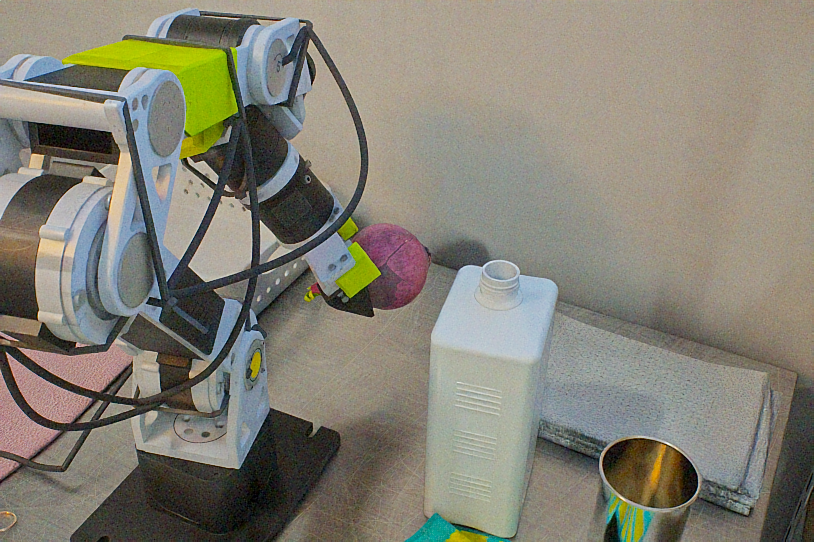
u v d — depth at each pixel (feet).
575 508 2.224
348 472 2.309
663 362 2.578
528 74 2.637
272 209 2.075
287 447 2.333
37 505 2.204
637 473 2.126
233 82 1.683
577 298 2.977
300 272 3.005
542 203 2.847
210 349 1.806
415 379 2.606
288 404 2.511
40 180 1.360
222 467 2.027
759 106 2.373
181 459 2.045
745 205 2.535
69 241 1.282
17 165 1.435
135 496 2.191
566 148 2.705
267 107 2.103
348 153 3.111
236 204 3.237
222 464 2.019
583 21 2.476
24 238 1.288
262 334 2.056
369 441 2.400
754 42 2.295
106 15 3.306
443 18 2.671
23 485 2.256
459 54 2.709
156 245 1.409
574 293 2.973
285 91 1.936
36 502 2.212
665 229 2.692
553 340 2.653
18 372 2.584
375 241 2.369
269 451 2.176
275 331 2.776
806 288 2.580
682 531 1.986
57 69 1.462
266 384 2.118
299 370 2.629
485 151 2.845
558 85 2.610
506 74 2.670
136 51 1.600
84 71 1.465
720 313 2.754
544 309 1.916
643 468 2.112
